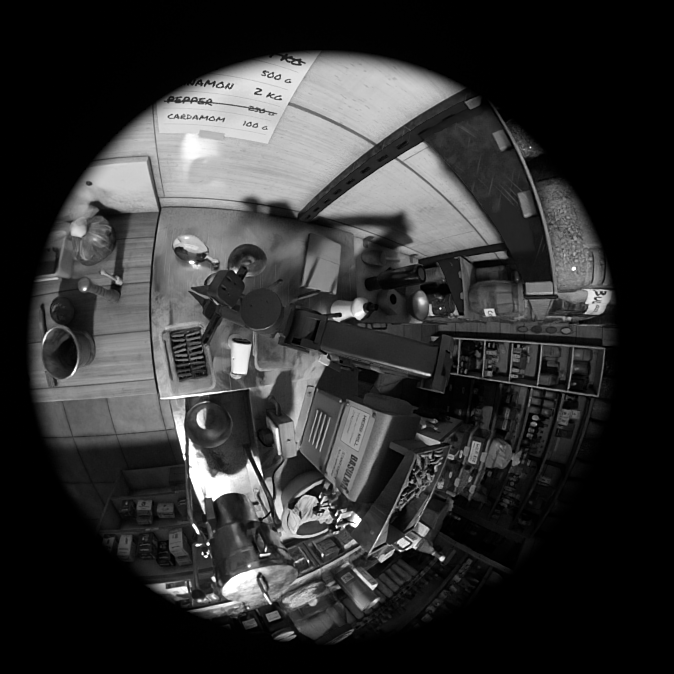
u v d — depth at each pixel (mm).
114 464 857
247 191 406
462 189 354
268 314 284
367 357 314
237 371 390
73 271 256
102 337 325
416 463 342
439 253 847
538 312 298
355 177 350
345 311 613
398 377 2306
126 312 359
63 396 255
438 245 752
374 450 410
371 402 476
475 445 1190
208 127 185
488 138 125
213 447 548
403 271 602
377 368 455
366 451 420
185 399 552
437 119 163
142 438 1001
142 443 998
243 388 540
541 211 105
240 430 654
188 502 371
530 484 1473
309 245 596
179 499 834
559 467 1178
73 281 260
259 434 571
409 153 276
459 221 518
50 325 229
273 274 562
